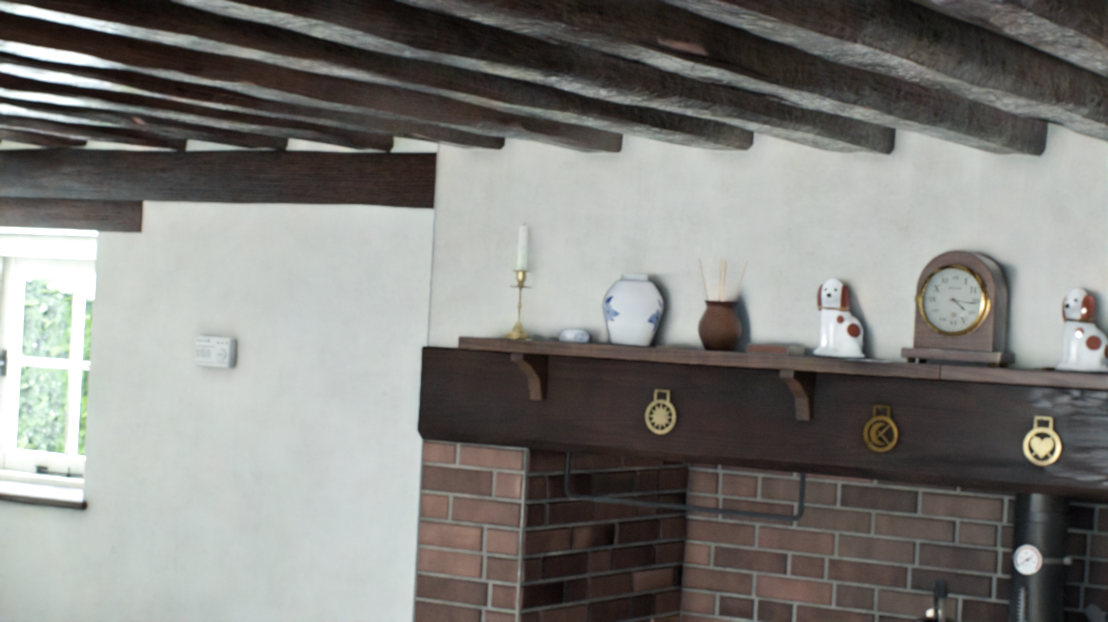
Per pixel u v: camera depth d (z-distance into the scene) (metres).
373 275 5.700
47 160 6.286
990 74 3.577
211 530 5.946
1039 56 3.766
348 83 4.416
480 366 5.495
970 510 5.734
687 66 3.516
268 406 5.861
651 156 5.297
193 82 4.174
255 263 5.899
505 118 4.898
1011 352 4.824
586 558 5.709
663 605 6.066
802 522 5.976
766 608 6.023
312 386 5.788
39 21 3.694
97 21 3.368
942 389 4.872
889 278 4.975
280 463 5.834
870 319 4.995
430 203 5.608
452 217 5.585
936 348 4.796
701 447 5.172
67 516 6.212
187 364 6.007
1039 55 3.766
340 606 5.719
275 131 5.305
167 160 6.059
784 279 5.107
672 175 5.266
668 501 6.069
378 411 5.678
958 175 4.899
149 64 3.926
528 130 4.977
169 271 6.051
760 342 5.134
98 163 6.188
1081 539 5.583
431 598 5.580
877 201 4.996
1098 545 5.561
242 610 5.883
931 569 5.791
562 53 3.772
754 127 4.485
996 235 4.850
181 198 6.029
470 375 5.510
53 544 6.236
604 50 3.373
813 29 3.026
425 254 5.619
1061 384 4.587
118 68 4.006
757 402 5.101
